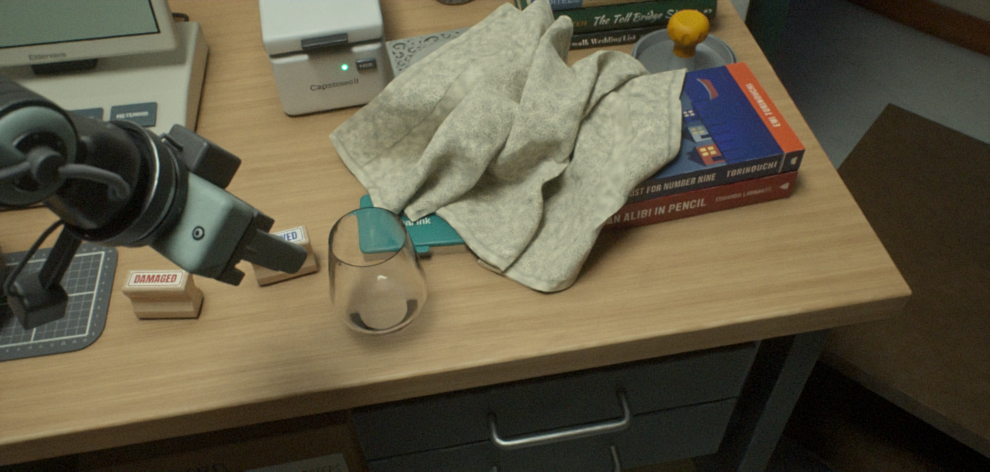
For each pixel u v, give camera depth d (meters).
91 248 0.845
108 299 0.802
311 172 0.909
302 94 0.943
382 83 0.955
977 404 1.203
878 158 1.532
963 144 1.548
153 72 0.957
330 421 1.238
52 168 0.379
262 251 0.539
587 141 0.816
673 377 0.877
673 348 0.779
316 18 0.898
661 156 0.784
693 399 0.921
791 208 0.850
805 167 0.887
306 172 0.909
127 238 0.451
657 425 0.953
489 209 0.845
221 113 0.978
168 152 0.461
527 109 0.802
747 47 1.023
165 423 0.730
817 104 2.297
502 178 0.855
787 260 0.806
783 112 0.944
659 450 1.003
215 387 0.737
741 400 1.534
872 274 0.792
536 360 0.754
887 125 1.589
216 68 1.034
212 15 1.109
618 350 0.765
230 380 0.741
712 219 0.844
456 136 0.801
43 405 0.732
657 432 0.966
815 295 0.778
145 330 0.780
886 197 1.469
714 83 0.880
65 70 0.962
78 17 0.901
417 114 0.841
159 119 0.918
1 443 0.712
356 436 1.338
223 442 1.222
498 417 0.878
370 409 0.828
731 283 0.791
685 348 0.782
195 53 0.988
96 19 0.905
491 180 0.868
